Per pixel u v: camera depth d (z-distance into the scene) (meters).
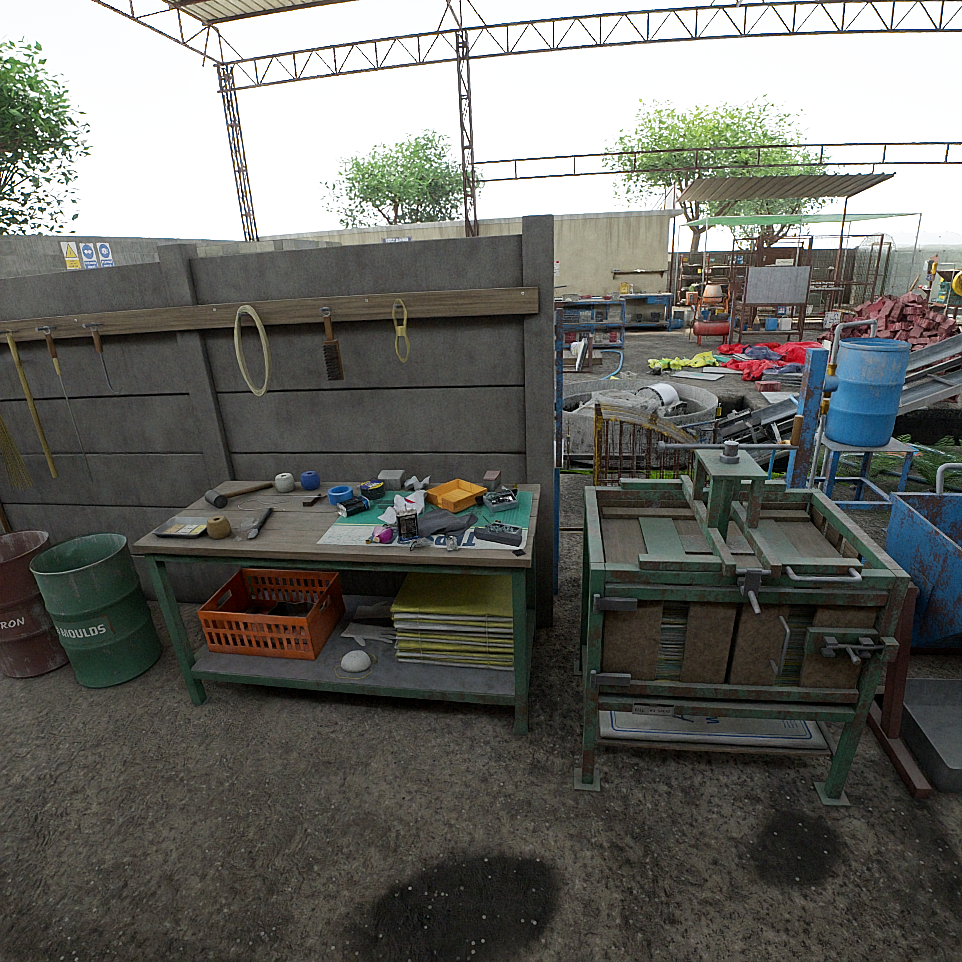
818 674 1.631
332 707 2.321
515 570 1.855
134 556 3.046
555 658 2.545
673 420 5.063
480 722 2.208
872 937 1.382
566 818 1.795
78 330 2.499
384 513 2.177
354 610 2.635
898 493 2.080
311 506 2.304
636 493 2.092
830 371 3.095
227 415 2.618
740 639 1.624
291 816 1.844
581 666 2.438
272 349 2.453
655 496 2.085
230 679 2.263
